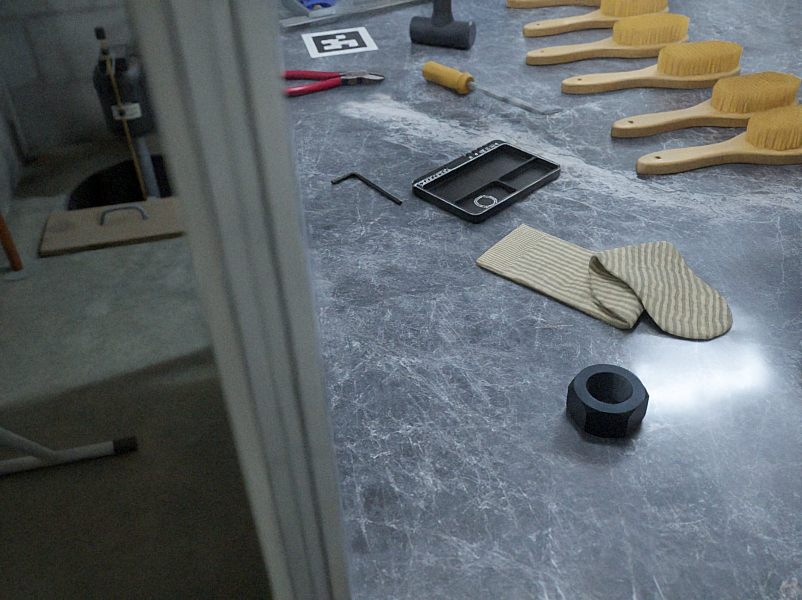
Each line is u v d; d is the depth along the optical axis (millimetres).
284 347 211
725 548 460
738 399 552
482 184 792
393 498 497
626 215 742
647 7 1122
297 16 1213
